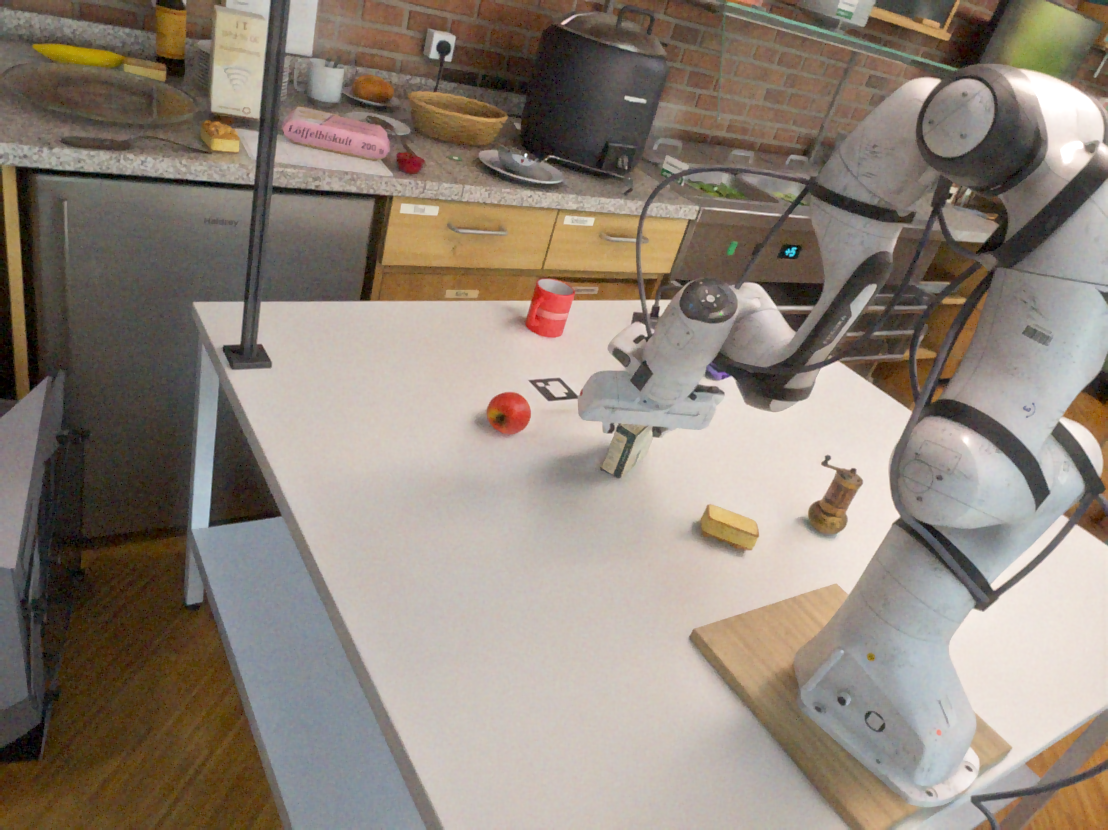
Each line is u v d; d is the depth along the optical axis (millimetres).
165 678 1564
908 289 2831
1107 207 697
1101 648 1221
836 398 1758
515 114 2415
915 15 3033
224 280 1580
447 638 903
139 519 1785
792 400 1028
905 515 781
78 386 1551
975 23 3243
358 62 2128
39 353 1487
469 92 2304
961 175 747
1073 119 740
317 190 1588
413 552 1006
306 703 1336
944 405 772
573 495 1197
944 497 739
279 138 1618
